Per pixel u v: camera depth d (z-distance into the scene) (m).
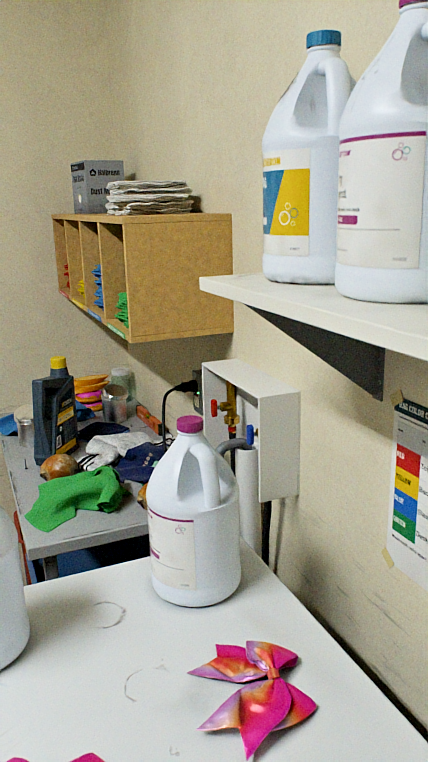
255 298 0.752
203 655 0.915
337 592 1.184
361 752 0.747
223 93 1.360
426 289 0.618
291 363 1.235
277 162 0.772
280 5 1.100
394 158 0.594
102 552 2.174
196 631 0.967
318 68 0.761
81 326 2.365
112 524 1.483
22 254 2.220
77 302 1.926
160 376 2.089
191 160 1.582
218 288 0.854
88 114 2.190
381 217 0.615
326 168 0.746
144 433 1.908
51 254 2.258
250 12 1.202
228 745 0.762
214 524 0.985
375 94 0.598
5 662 0.891
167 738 0.774
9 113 2.094
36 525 1.483
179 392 1.921
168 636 0.957
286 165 0.763
